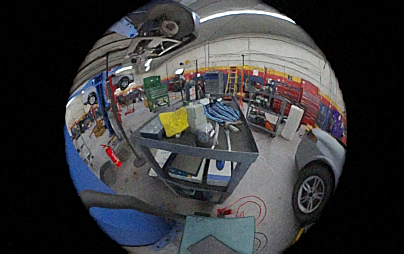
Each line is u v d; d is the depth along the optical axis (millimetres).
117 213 116
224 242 124
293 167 871
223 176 418
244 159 207
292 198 493
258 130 1806
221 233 162
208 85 4752
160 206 623
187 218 219
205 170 533
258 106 1694
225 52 3418
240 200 703
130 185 753
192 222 205
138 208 64
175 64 6509
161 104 3196
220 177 414
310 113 1599
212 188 429
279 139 1492
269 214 469
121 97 8005
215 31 2332
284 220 307
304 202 271
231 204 665
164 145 240
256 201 652
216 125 359
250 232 140
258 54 2439
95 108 4620
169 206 653
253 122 1831
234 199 724
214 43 3326
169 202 693
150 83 2697
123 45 395
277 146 1327
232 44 2880
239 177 270
